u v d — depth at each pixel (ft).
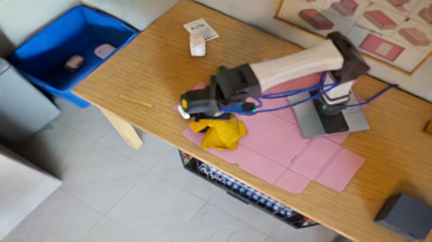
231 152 3.803
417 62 3.425
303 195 3.625
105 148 6.440
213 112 3.007
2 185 4.663
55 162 6.332
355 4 3.283
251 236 5.816
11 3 5.457
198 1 4.734
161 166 6.303
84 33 7.004
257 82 2.560
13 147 6.448
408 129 3.927
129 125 5.424
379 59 3.614
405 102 4.065
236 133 3.781
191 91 2.698
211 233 5.834
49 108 6.255
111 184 6.167
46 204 6.025
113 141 6.497
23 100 5.591
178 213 5.965
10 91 5.235
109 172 6.255
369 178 3.698
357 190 3.646
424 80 3.882
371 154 3.807
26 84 5.407
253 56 4.323
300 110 3.965
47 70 6.869
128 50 4.357
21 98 5.524
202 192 6.110
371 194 3.629
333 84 2.830
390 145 3.849
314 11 3.562
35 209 5.990
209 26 4.506
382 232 3.474
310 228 5.867
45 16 6.200
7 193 4.888
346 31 3.558
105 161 6.338
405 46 3.358
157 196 6.082
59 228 5.862
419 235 3.226
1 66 4.807
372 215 3.542
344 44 2.529
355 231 3.479
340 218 3.531
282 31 4.397
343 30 3.567
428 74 3.770
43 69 6.776
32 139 6.513
